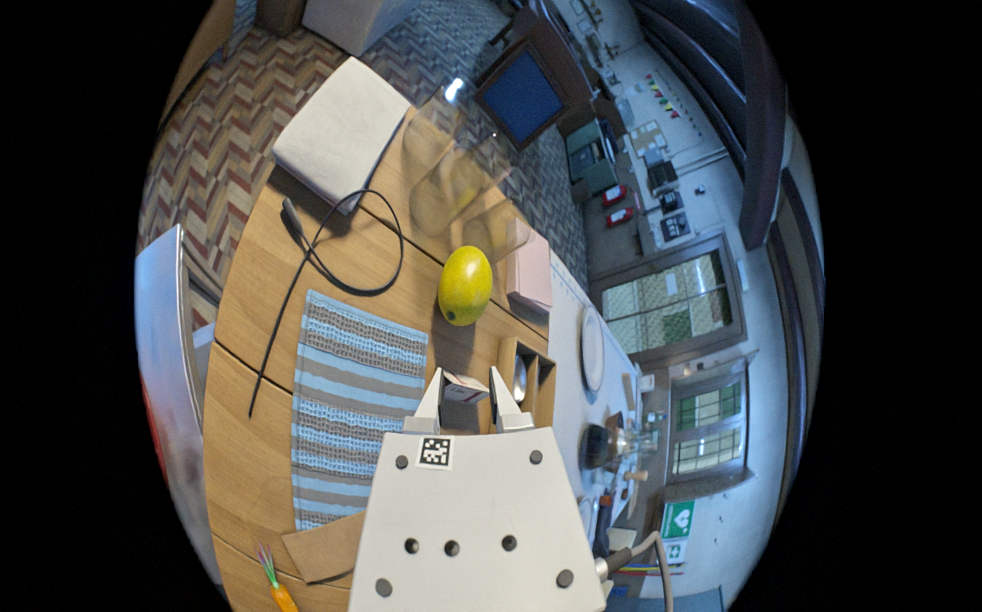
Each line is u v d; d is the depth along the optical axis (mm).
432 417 120
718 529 578
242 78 422
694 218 1827
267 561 75
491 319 403
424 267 325
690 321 1683
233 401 114
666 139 2307
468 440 102
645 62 2799
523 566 53
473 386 302
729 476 714
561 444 506
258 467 118
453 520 68
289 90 685
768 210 611
